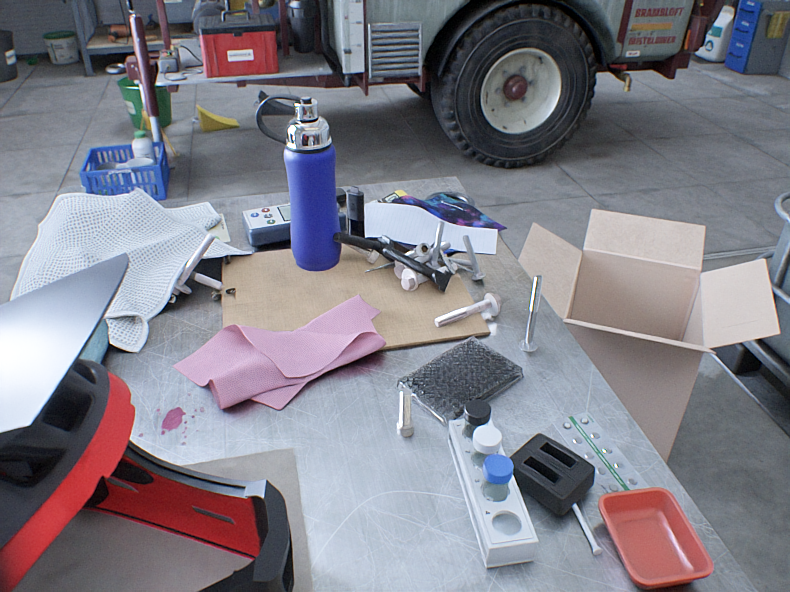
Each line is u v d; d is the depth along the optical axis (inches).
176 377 30.20
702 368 79.21
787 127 150.76
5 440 12.51
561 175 126.02
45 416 19.98
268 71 107.30
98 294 14.61
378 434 27.38
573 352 31.91
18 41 194.14
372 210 42.18
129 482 22.73
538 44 114.94
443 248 37.43
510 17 110.99
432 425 27.83
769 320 53.38
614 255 66.66
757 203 117.02
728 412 72.93
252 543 22.16
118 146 119.96
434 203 44.41
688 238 66.47
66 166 128.67
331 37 115.93
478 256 39.35
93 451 15.97
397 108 157.76
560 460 25.34
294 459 26.14
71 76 180.96
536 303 30.39
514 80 120.44
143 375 30.29
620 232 68.04
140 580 21.64
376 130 145.29
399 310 34.40
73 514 15.16
